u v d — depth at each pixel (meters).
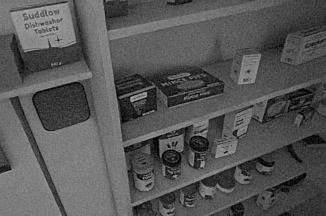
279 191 1.240
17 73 0.541
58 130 0.882
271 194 1.208
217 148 0.847
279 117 1.040
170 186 0.788
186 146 0.950
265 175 1.102
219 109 0.676
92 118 0.909
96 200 1.163
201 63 0.961
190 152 0.822
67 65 0.630
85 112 0.831
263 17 0.954
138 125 0.656
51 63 0.621
